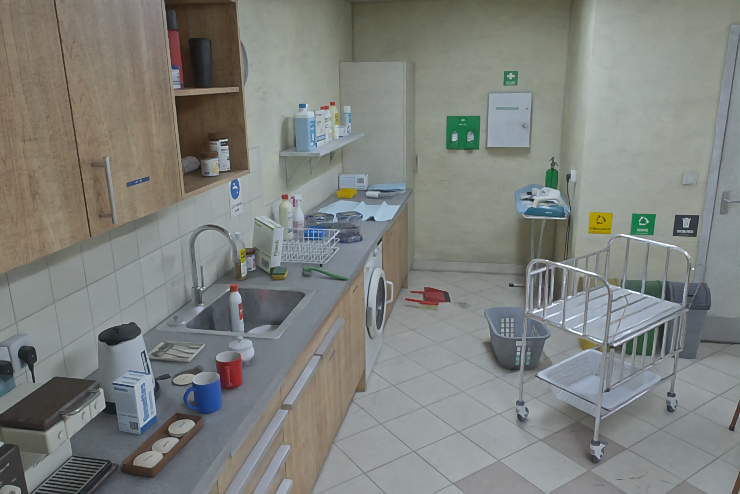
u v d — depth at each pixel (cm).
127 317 213.8
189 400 177.8
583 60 413.1
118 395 159.4
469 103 527.3
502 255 559.5
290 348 210.8
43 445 123.0
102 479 139.6
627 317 298.5
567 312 305.4
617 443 304.2
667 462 288.7
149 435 160.7
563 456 294.4
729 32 360.7
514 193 495.8
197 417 164.5
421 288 528.8
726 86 367.8
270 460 200.8
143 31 162.9
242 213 309.4
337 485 276.4
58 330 179.5
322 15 438.4
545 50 503.1
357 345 330.6
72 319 185.4
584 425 320.1
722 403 339.0
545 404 340.8
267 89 338.3
